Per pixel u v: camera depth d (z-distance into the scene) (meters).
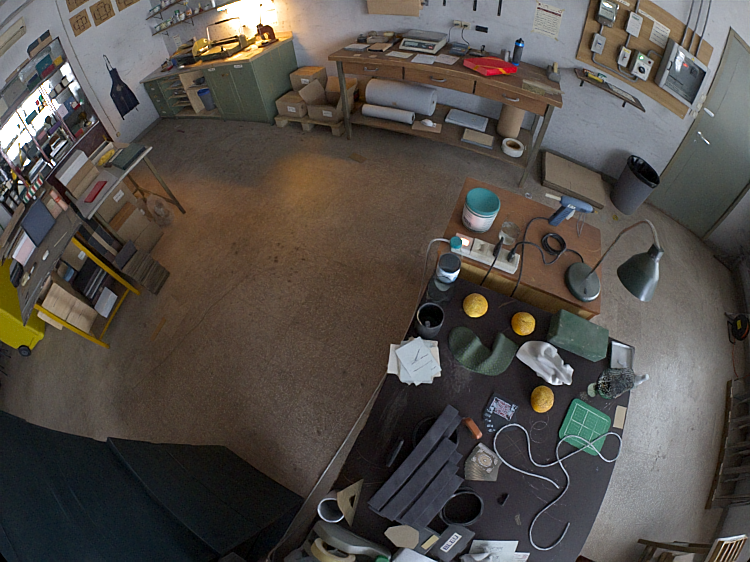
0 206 1.204
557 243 0.915
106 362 1.510
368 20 1.942
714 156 1.137
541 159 2.276
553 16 1.267
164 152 2.817
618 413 0.620
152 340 1.603
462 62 1.617
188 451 0.910
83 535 0.154
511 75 1.526
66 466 0.287
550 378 0.691
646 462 0.998
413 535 0.499
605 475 0.530
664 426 1.083
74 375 1.430
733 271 1.534
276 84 2.506
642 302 1.553
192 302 1.745
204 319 1.679
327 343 1.582
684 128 1.228
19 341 1.308
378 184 2.177
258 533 0.647
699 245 1.767
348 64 1.818
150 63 2.662
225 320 1.672
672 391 1.187
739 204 1.145
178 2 1.974
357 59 1.713
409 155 2.345
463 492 0.554
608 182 2.167
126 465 0.514
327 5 1.893
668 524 0.655
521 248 0.911
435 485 0.558
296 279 1.795
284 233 1.986
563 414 0.653
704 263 1.656
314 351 1.561
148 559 0.243
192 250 1.971
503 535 0.499
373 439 0.670
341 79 1.959
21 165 1.356
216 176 2.401
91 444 0.460
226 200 2.213
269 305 1.713
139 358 1.538
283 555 0.968
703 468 0.770
